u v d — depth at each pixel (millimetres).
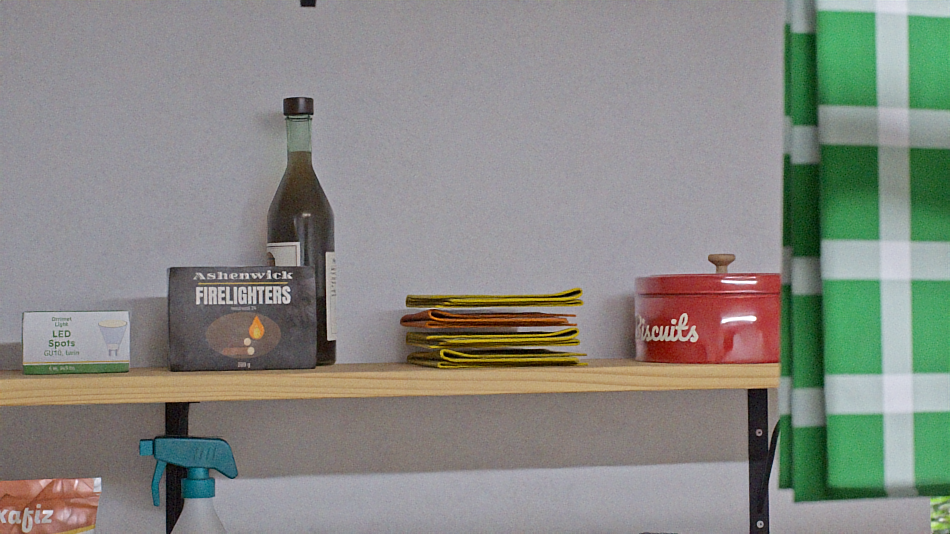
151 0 1816
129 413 1802
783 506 1975
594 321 1925
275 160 1844
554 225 1916
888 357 656
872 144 654
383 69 1873
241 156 1835
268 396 1608
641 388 1695
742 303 1739
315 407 1849
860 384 651
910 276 661
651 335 1786
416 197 1879
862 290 652
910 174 661
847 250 651
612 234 1932
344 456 1855
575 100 1925
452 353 1688
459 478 1885
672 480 1944
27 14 1785
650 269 1942
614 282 1932
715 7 1966
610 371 1688
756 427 1965
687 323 1752
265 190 1840
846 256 651
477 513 1889
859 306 652
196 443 1688
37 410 1780
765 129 1978
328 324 1772
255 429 1833
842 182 651
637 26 1944
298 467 1843
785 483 670
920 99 663
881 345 654
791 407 671
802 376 666
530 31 1914
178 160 1819
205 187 1825
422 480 1875
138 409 1805
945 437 667
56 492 1673
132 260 1806
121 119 1806
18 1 1783
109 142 1803
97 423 1794
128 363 1662
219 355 1681
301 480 1844
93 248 1797
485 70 1901
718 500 1956
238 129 1835
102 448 1795
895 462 657
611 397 1928
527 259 1908
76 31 1797
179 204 1819
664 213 1947
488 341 1687
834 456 648
